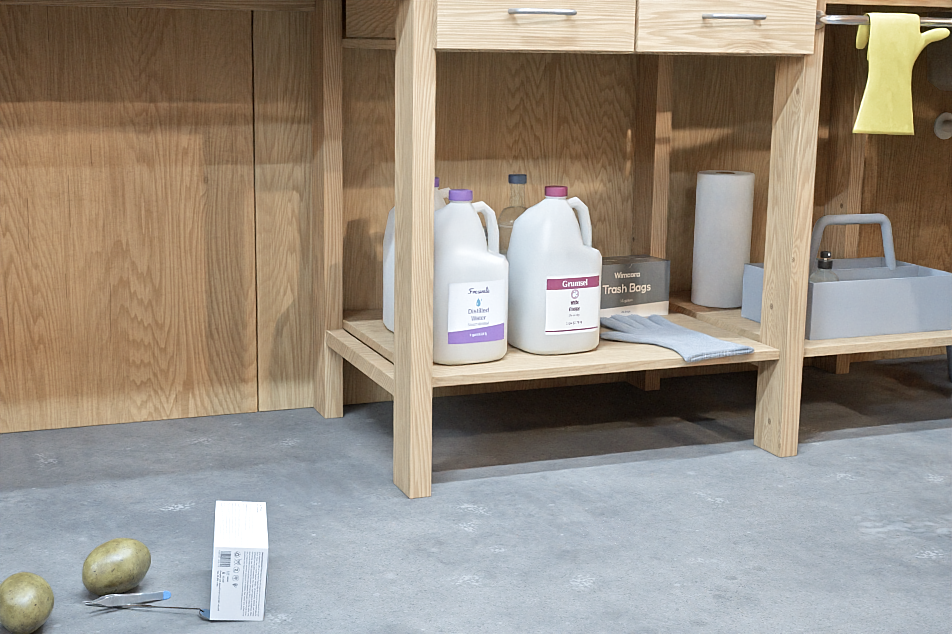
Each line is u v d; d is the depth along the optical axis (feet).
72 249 8.541
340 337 8.710
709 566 6.619
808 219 8.127
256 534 6.002
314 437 8.633
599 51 7.428
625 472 8.041
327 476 7.872
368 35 8.163
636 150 9.829
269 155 8.888
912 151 10.766
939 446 8.677
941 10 9.221
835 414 9.387
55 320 8.585
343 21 8.901
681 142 9.990
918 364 10.909
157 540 6.831
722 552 6.804
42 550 6.673
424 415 7.446
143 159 8.597
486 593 6.249
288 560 6.601
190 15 8.537
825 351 8.435
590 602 6.169
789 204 8.129
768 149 10.275
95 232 8.573
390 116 9.139
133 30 8.429
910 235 10.913
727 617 6.034
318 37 8.665
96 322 8.681
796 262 8.153
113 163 8.535
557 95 9.557
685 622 5.974
